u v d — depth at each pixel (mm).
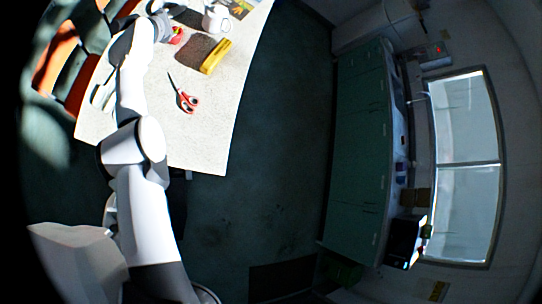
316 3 1948
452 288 692
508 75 614
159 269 106
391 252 1137
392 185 1272
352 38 1956
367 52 1765
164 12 276
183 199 936
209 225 1158
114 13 533
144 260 99
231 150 1361
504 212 561
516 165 547
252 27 752
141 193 148
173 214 870
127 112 174
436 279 907
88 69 330
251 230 1384
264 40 1637
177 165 517
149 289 79
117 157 141
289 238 1625
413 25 1368
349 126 1816
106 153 131
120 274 80
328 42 2356
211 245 1133
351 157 1706
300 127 1846
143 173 164
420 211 1390
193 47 564
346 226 1531
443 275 866
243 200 1379
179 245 959
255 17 765
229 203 1297
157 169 189
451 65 1274
